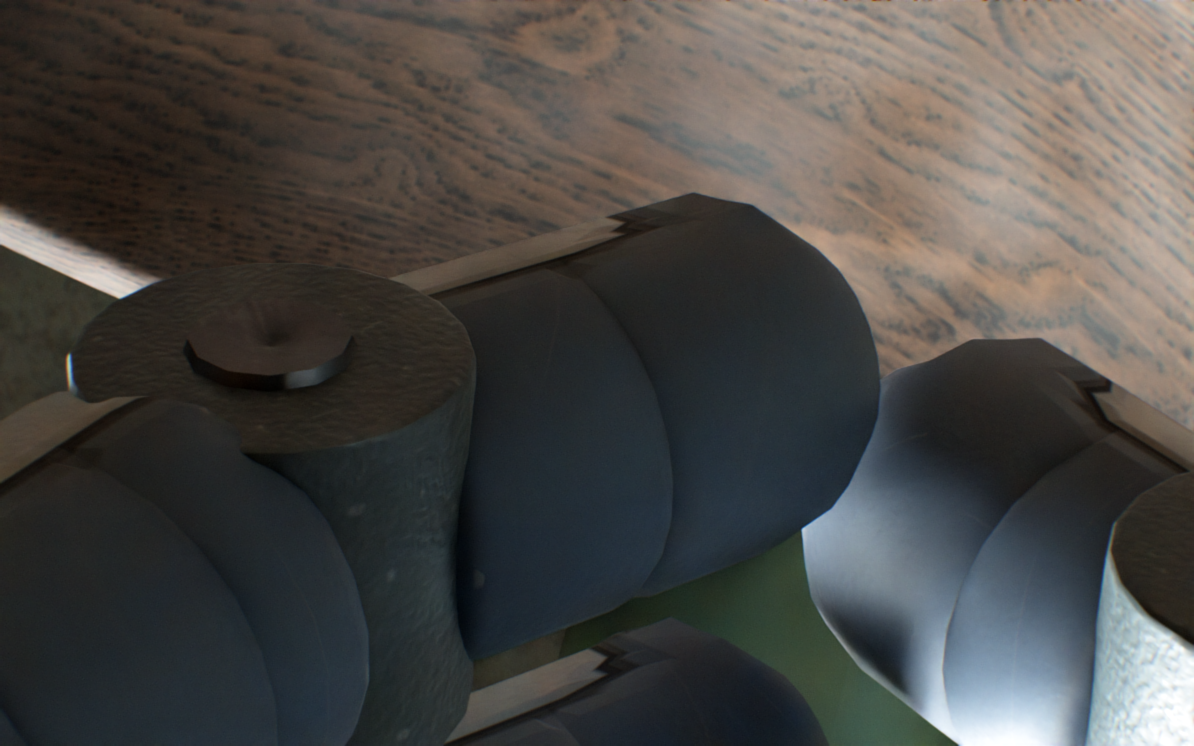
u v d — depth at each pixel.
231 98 0.326
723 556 0.099
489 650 0.095
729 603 0.520
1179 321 0.304
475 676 0.637
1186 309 0.303
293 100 0.327
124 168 0.326
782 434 0.097
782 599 0.517
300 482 0.085
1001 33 0.304
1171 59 0.293
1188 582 0.096
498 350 0.093
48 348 0.536
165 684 0.078
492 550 0.091
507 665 0.646
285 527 0.084
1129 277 0.307
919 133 0.315
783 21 0.315
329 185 0.331
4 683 0.075
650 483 0.094
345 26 0.323
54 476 0.082
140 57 0.321
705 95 0.323
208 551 0.082
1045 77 0.304
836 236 0.324
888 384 0.112
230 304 0.092
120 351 0.090
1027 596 0.102
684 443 0.095
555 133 0.329
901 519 0.107
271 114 0.327
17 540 0.078
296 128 0.329
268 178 0.330
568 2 0.321
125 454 0.083
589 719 0.106
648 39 0.321
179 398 0.087
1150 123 0.299
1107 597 0.098
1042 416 0.107
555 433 0.092
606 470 0.093
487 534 0.091
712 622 0.519
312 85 0.327
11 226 0.324
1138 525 0.099
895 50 0.312
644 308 0.096
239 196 0.330
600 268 0.097
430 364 0.090
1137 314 0.307
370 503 0.087
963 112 0.311
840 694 0.510
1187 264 0.302
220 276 0.095
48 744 0.075
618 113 0.326
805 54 0.317
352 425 0.086
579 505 0.093
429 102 0.328
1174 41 0.292
